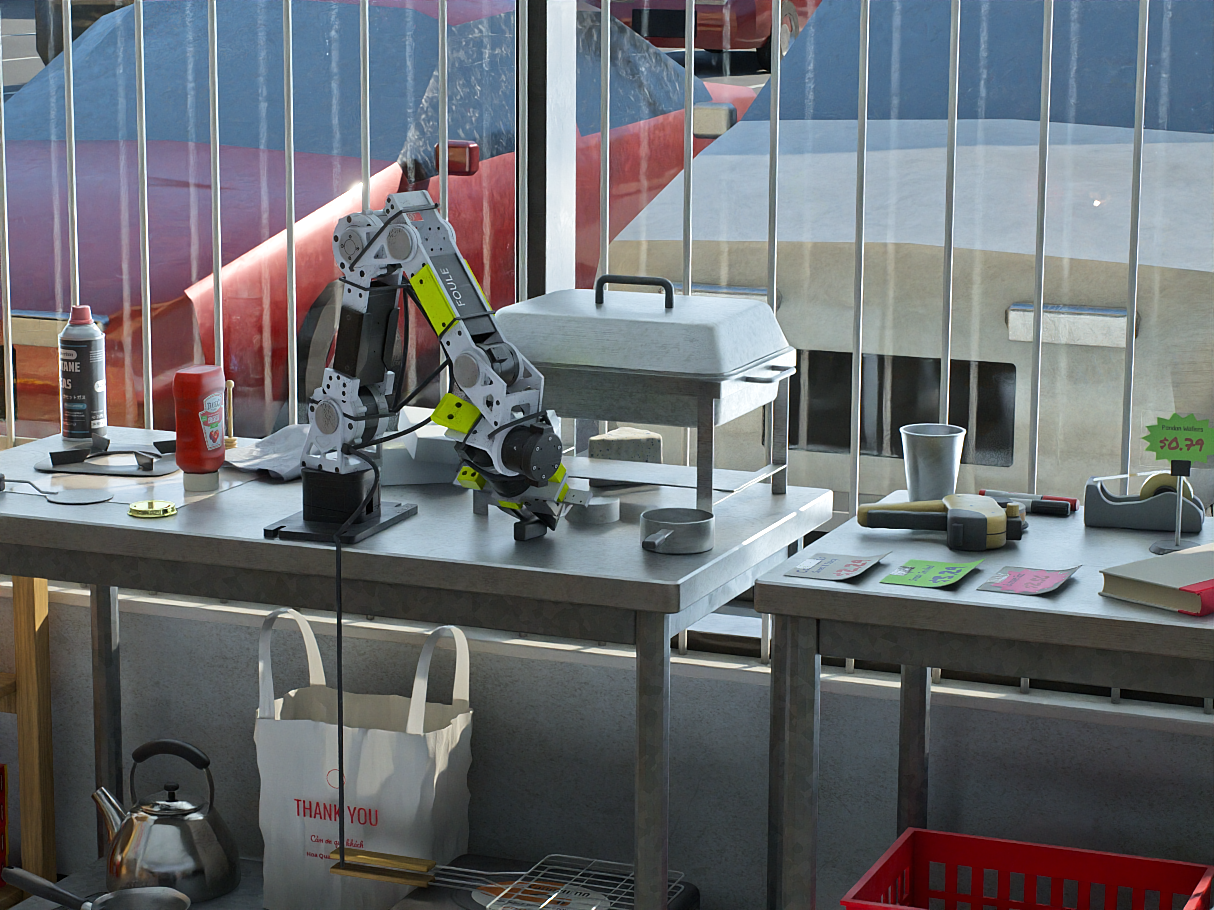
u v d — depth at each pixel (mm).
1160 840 3975
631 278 3863
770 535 3785
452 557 3604
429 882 4014
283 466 4059
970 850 3872
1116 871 3802
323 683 4312
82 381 4316
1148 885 3789
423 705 4078
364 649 4405
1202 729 3912
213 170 4393
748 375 3782
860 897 3671
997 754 4044
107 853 4520
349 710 4311
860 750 4122
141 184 4446
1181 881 3772
